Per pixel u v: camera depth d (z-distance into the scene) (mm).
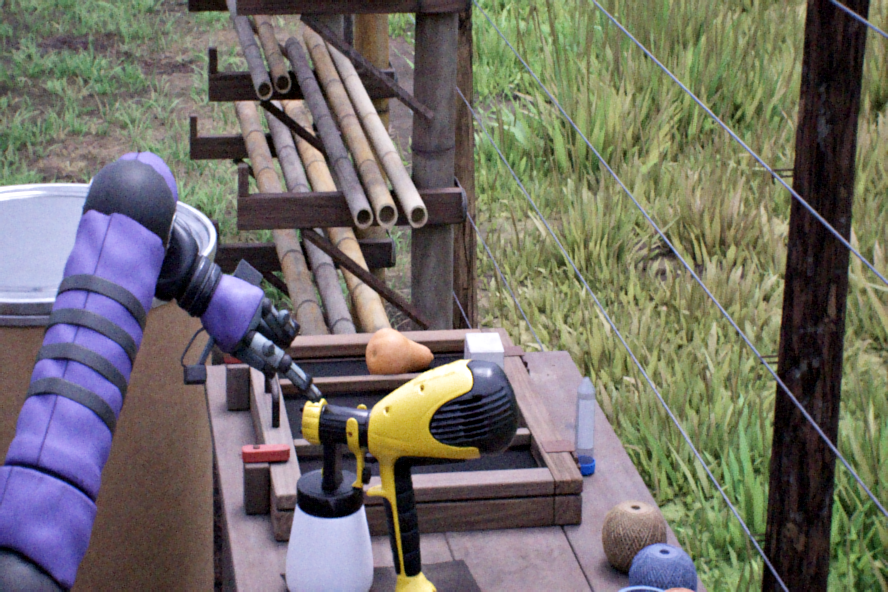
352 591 2563
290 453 2824
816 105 2890
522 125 7846
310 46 5445
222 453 2972
